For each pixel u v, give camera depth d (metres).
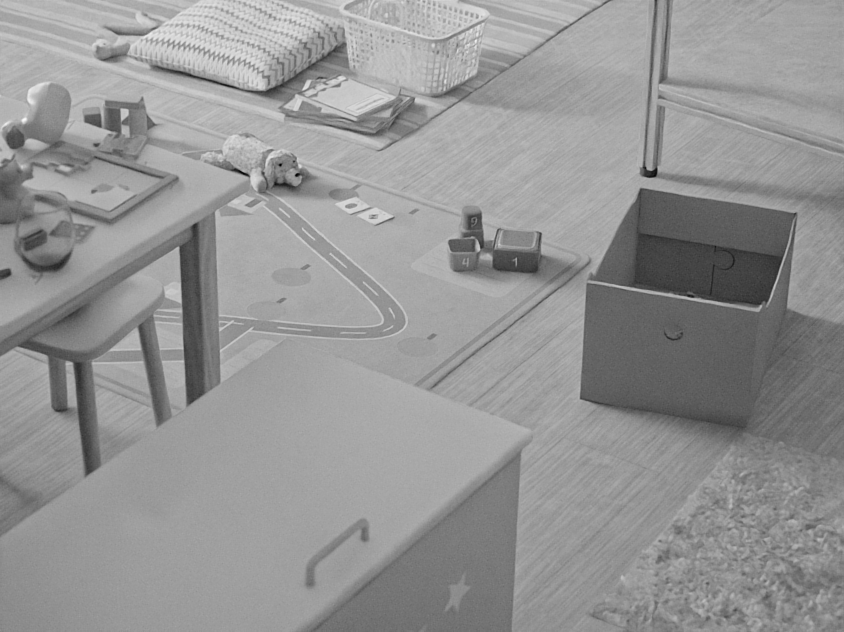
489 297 4.303
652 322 3.870
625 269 4.237
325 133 4.926
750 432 3.913
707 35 5.466
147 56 5.176
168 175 3.448
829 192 4.734
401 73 5.107
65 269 3.204
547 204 4.655
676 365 3.899
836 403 4.000
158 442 3.029
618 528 3.655
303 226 4.541
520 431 3.071
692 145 4.918
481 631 3.169
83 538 2.832
